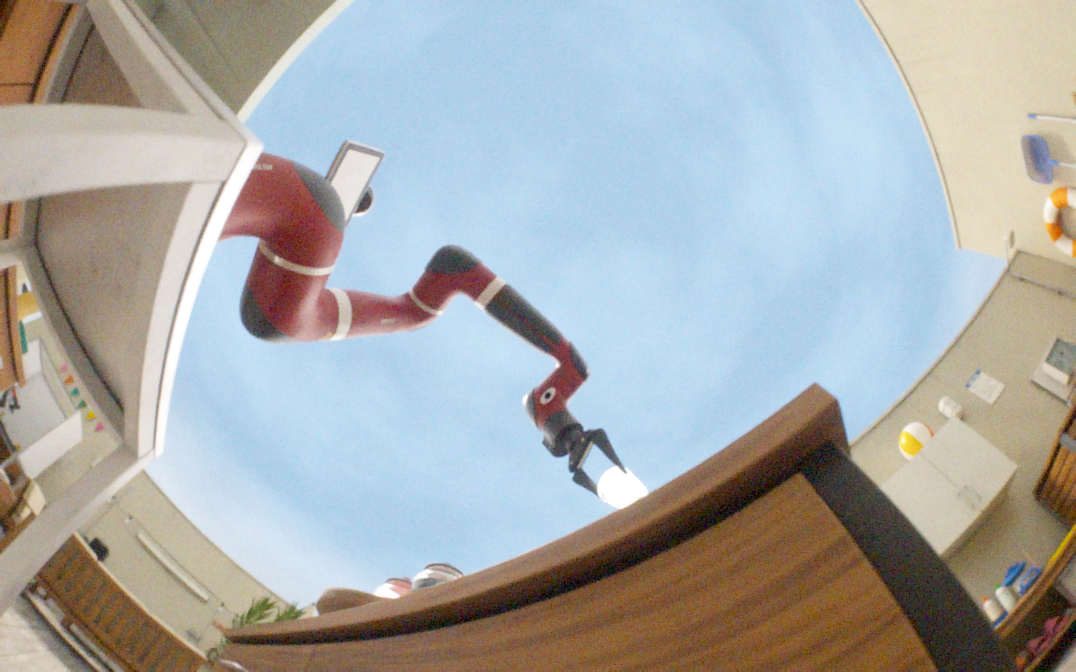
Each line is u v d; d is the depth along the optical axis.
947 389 1.513
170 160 0.097
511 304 0.818
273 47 1.609
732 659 0.117
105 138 0.056
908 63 1.464
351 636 0.326
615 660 0.155
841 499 0.156
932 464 1.169
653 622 0.165
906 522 0.112
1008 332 1.193
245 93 1.721
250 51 1.596
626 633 0.168
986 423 1.099
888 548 0.111
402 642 0.262
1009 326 1.200
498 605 0.264
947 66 1.088
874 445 1.791
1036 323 0.953
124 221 0.148
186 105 0.107
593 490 0.693
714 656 0.124
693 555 0.189
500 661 0.195
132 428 0.186
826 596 0.111
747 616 0.132
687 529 0.223
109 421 0.191
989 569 0.583
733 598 0.147
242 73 1.658
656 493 0.239
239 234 0.355
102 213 0.144
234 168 0.143
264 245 0.421
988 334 1.369
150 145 0.080
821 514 0.149
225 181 0.145
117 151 0.065
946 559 0.859
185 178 0.113
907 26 1.179
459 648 0.225
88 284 0.166
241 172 0.151
